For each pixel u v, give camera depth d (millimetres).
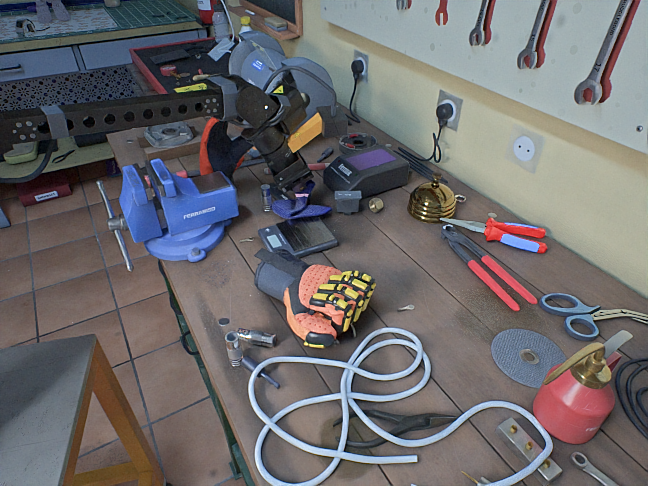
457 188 1030
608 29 647
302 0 1473
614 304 749
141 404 1612
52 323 1910
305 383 635
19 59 2064
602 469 544
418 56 1020
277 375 646
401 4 1016
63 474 724
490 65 857
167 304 1988
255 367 638
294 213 944
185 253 837
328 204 984
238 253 857
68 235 2379
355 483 531
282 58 1137
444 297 763
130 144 1213
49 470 720
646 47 627
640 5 619
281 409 605
